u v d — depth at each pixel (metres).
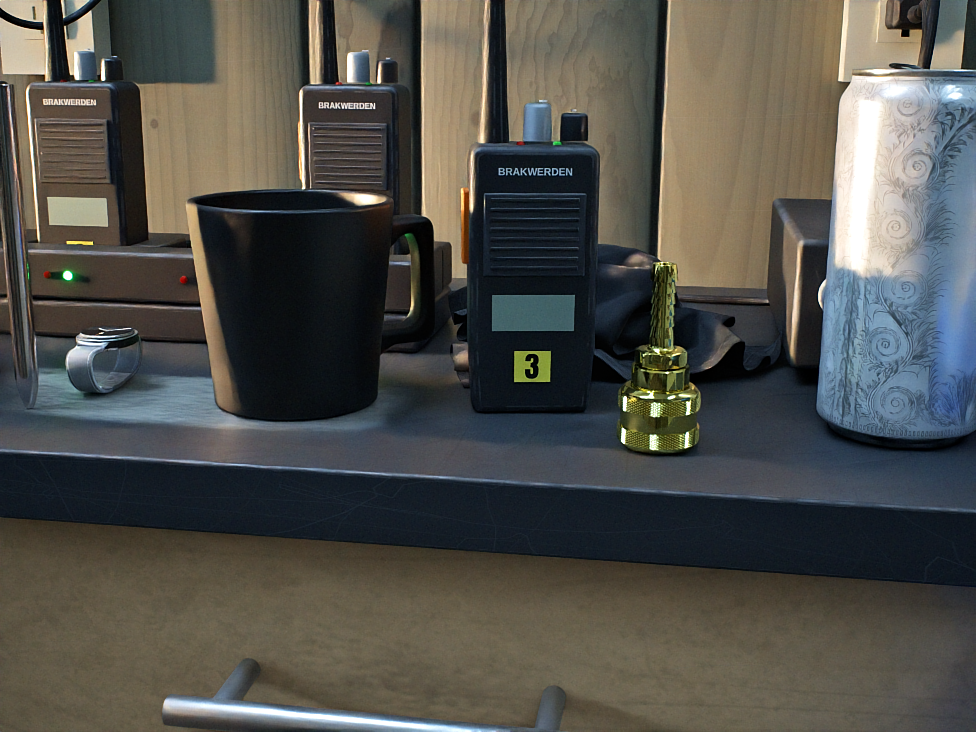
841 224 0.491
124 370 0.591
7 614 0.522
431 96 0.860
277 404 0.521
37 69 0.874
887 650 0.460
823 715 0.471
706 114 0.832
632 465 0.472
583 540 0.454
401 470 0.464
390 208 0.530
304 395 0.521
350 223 0.506
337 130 0.655
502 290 0.526
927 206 0.464
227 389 0.530
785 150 0.829
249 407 0.525
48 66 0.689
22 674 0.528
